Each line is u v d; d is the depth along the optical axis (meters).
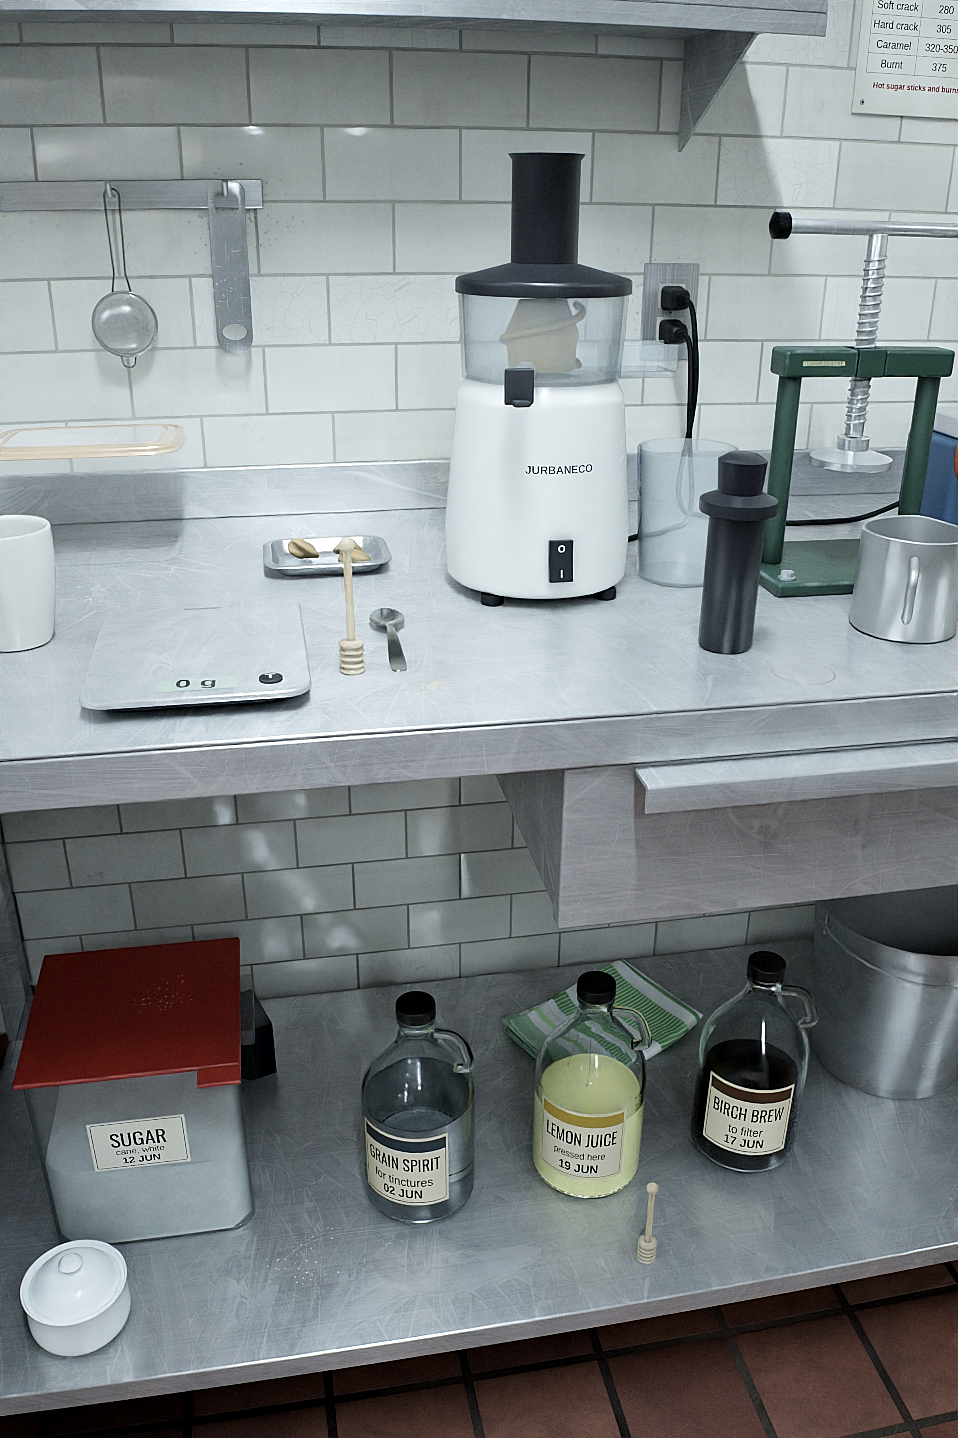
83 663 0.936
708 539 0.944
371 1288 1.201
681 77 1.275
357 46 1.203
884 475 1.510
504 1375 1.323
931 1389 1.299
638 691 0.891
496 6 1.009
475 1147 1.388
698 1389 1.304
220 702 0.847
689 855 0.928
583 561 1.050
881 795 0.941
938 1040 1.408
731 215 1.349
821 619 1.050
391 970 1.708
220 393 1.324
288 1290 1.197
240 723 0.830
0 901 1.462
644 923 1.763
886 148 1.349
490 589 1.066
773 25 1.058
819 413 1.474
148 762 0.800
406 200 1.277
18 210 1.198
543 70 1.246
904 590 0.975
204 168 1.223
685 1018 1.581
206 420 1.334
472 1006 1.636
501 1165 1.362
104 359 1.284
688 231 1.348
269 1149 1.381
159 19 1.131
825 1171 1.353
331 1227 1.274
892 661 0.955
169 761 0.802
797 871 0.957
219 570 1.173
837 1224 1.280
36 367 1.274
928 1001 1.372
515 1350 1.352
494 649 0.971
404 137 1.248
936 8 1.287
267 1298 1.187
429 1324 1.161
